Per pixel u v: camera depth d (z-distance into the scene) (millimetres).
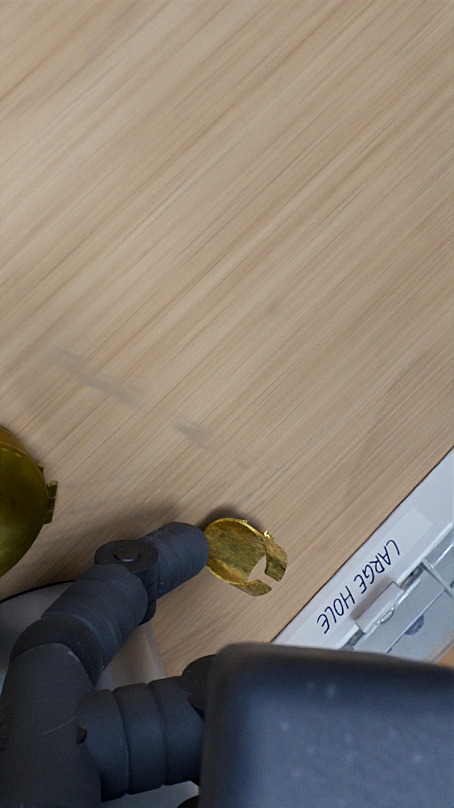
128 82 136
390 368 248
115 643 156
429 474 313
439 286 239
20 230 140
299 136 168
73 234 147
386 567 303
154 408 189
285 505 257
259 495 243
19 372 158
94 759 120
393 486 301
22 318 151
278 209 177
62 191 140
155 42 135
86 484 190
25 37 121
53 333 157
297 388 222
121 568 171
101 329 164
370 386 247
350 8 157
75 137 136
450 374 277
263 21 146
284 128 164
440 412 290
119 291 162
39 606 194
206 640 277
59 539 195
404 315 236
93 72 131
